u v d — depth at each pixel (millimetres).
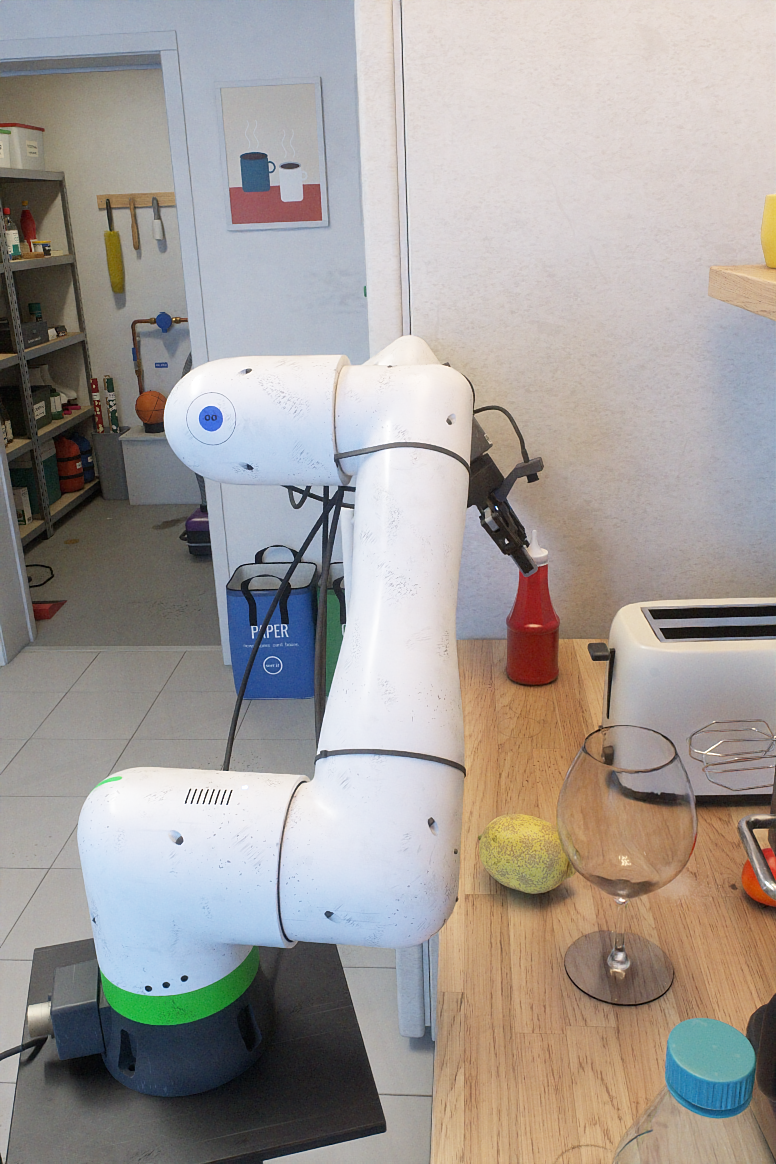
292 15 2949
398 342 1351
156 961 797
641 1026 839
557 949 929
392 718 793
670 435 1505
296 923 769
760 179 1375
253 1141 789
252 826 771
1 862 2605
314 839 766
